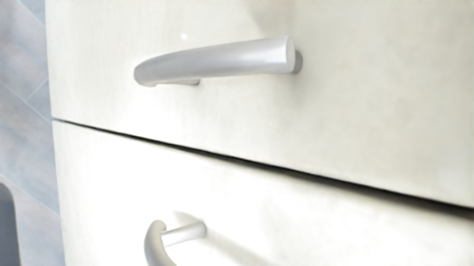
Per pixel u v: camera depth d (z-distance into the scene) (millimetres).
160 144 251
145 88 251
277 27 131
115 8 292
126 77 284
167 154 229
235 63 102
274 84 135
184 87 199
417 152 91
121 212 329
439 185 86
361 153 105
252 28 143
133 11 257
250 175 154
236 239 167
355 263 110
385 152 98
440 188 86
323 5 112
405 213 96
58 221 809
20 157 756
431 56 86
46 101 778
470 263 81
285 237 137
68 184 584
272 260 145
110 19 306
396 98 94
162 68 123
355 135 106
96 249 440
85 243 501
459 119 81
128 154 297
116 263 362
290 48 99
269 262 147
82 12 395
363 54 102
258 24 140
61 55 537
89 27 372
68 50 484
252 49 99
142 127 263
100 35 338
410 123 92
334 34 109
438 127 86
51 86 660
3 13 715
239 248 165
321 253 122
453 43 81
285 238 137
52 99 662
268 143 141
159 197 246
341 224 113
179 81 177
